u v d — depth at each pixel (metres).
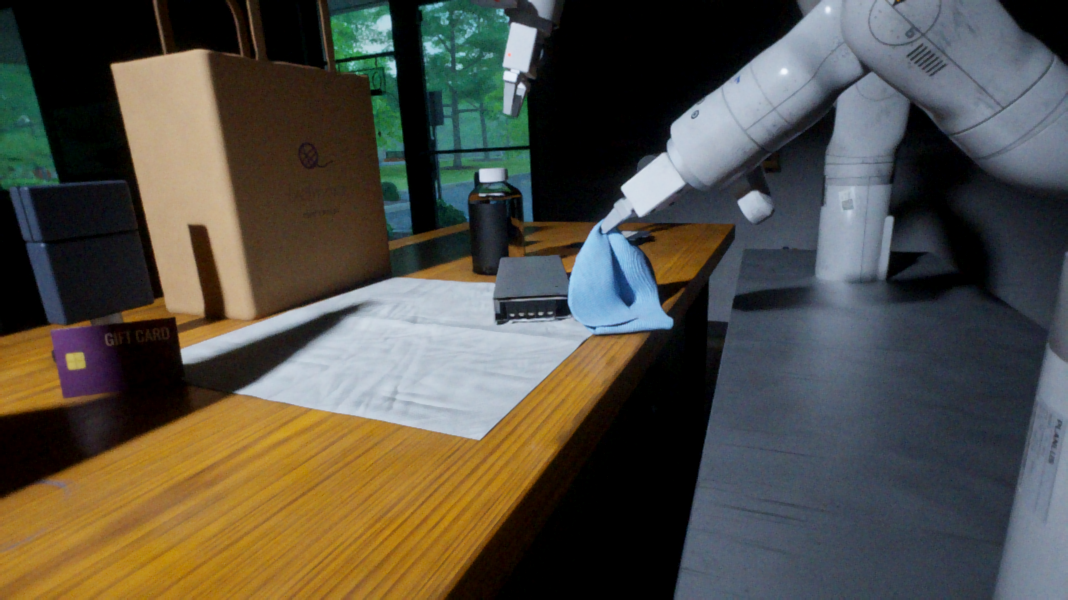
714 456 0.382
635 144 3.094
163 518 0.275
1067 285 0.165
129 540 0.260
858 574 0.273
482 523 0.260
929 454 0.371
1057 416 0.166
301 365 0.471
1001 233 2.526
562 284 0.580
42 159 31.194
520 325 0.553
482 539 0.249
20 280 5.253
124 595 0.226
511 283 0.595
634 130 3.085
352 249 0.758
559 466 0.322
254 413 0.387
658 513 0.780
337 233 0.730
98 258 0.518
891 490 0.336
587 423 0.364
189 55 0.551
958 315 0.650
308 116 0.673
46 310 0.504
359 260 0.773
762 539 0.300
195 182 0.596
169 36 0.658
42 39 5.118
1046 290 2.510
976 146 0.383
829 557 0.285
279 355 0.500
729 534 0.305
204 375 0.460
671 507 0.877
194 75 0.555
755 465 0.369
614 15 2.974
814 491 0.338
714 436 0.408
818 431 0.408
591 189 3.297
